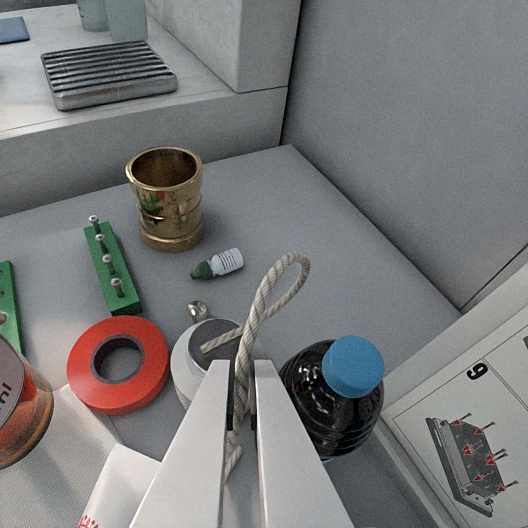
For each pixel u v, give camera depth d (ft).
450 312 1.189
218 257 1.157
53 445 0.820
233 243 1.301
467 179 1.042
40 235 1.243
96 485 0.742
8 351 0.679
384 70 1.166
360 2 1.142
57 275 1.140
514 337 0.690
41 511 0.731
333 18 1.275
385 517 0.789
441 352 0.800
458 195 1.089
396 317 1.156
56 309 1.060
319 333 1.092
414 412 0.836
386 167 1.318
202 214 1.285
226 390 0.377
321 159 1.658
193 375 0.769
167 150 1.158
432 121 1.077
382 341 1.094
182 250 1.246
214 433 0.307
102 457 0.816
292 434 0.307
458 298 1.224
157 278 1.170
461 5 0.864
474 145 0.984
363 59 1.227
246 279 1.201
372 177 1.403
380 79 1.195
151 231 1.183
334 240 1.360
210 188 1.492
